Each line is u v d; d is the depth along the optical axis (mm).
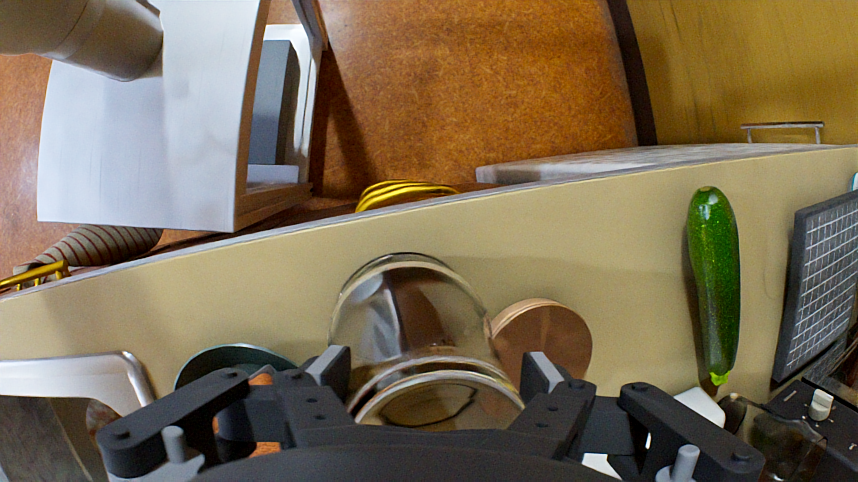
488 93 1141
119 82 374
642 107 1153
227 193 419
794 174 307
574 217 275
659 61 1002
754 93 682
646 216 284
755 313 322
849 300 323
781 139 636
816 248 291
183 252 250
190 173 409
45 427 366
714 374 298
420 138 1136
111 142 385
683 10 819
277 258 253
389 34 1076
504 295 277
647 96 1110
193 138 404
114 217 400
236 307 254
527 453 61
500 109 1152
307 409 81
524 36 1126
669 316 301
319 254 256
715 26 729
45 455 340
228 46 392
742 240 304
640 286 292
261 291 255
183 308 249
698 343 313
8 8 119
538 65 1146
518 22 1116
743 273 310
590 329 291
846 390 245
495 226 269
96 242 632
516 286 277
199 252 246
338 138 1106
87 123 374
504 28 1114
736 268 254
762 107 669
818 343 328
